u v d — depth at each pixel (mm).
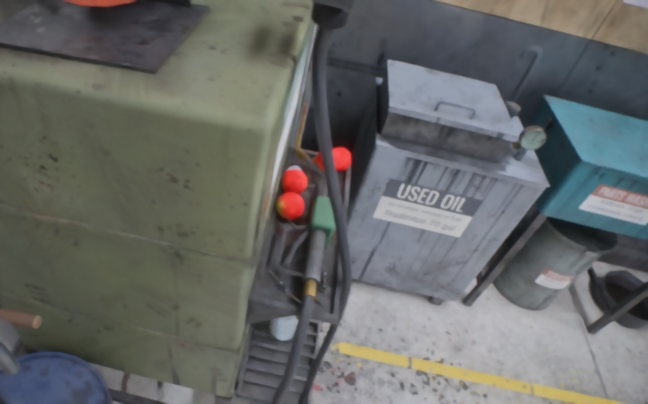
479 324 2155
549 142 1716
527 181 1550
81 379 1040
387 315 2124
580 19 1671
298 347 820
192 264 743
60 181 652
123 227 705
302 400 1362
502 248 2569
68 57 565
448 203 1699
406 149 1571
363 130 2003
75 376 1043
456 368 1965
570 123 1666
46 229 752
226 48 645
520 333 2147
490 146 1549
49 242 780
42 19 629
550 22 1705
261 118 521
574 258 1934
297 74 780
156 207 654
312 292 854
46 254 812
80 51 570
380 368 1920
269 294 893
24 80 530
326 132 720
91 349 1104
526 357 2051
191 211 646
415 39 1874
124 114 537
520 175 1561
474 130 1508
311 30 967
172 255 735
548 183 1552
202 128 531
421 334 2071
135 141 566
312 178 1172
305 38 784
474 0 1708
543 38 1756
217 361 1005
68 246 777
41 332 1091
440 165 1579
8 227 771
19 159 633
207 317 865
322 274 926
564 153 1597
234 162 562
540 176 1577
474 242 1824
